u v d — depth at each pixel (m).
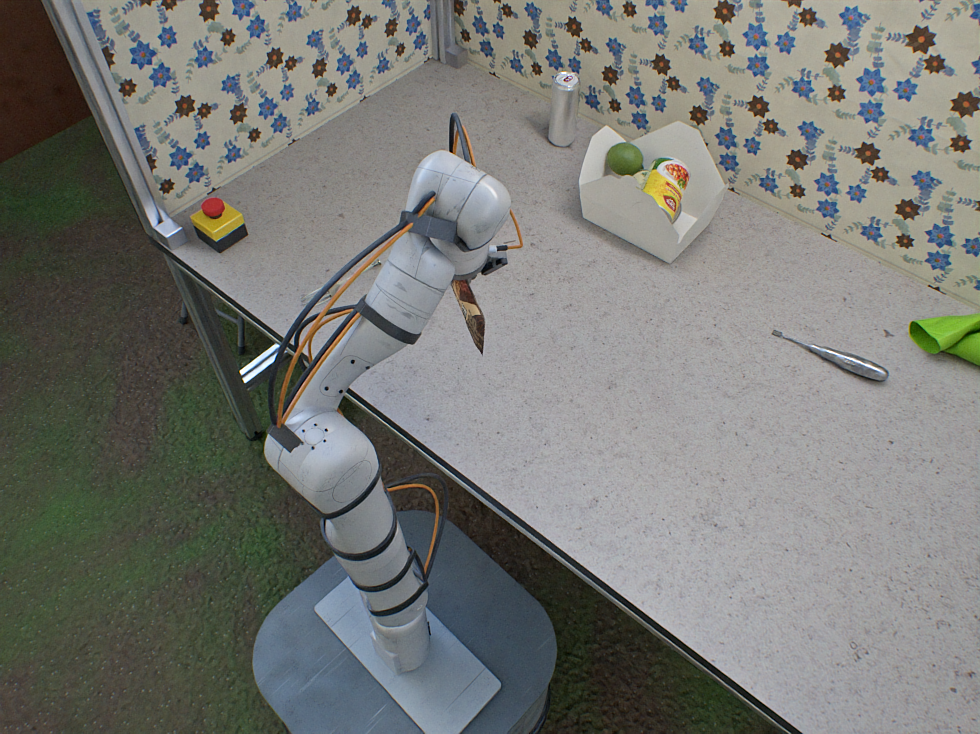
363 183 1.605
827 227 1.503
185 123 1.452
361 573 1.022
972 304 1.403
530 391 1.287
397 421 1.250
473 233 0.800
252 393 2.157
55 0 1.130
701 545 1.123
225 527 1.912
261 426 2.048
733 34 1.391
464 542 1.570
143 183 1.414
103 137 1.339
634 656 1.729
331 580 1.520
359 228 1.523
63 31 1.170
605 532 1.134
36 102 2.748
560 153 1.670
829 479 1.190
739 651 1.032
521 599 1.499
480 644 1.447
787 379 1.306
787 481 1.188
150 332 2.288
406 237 0.800
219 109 1.494
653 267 1.464
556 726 1.640
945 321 1.319
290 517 1.929
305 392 0.844
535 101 1.785
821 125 1.385
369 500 0.894
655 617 1.059
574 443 1.227
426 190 0.789
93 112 1.297
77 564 1.851
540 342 1.351
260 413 2.117
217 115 1.498
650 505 1.161
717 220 1.544
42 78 2.723
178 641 1.742
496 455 1.212
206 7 1.363
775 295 1.422
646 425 1.248
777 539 1.130
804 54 1.328
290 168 1.633
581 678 1.700
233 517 1.928
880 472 1.198
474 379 1.302
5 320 2.313
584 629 1.765
